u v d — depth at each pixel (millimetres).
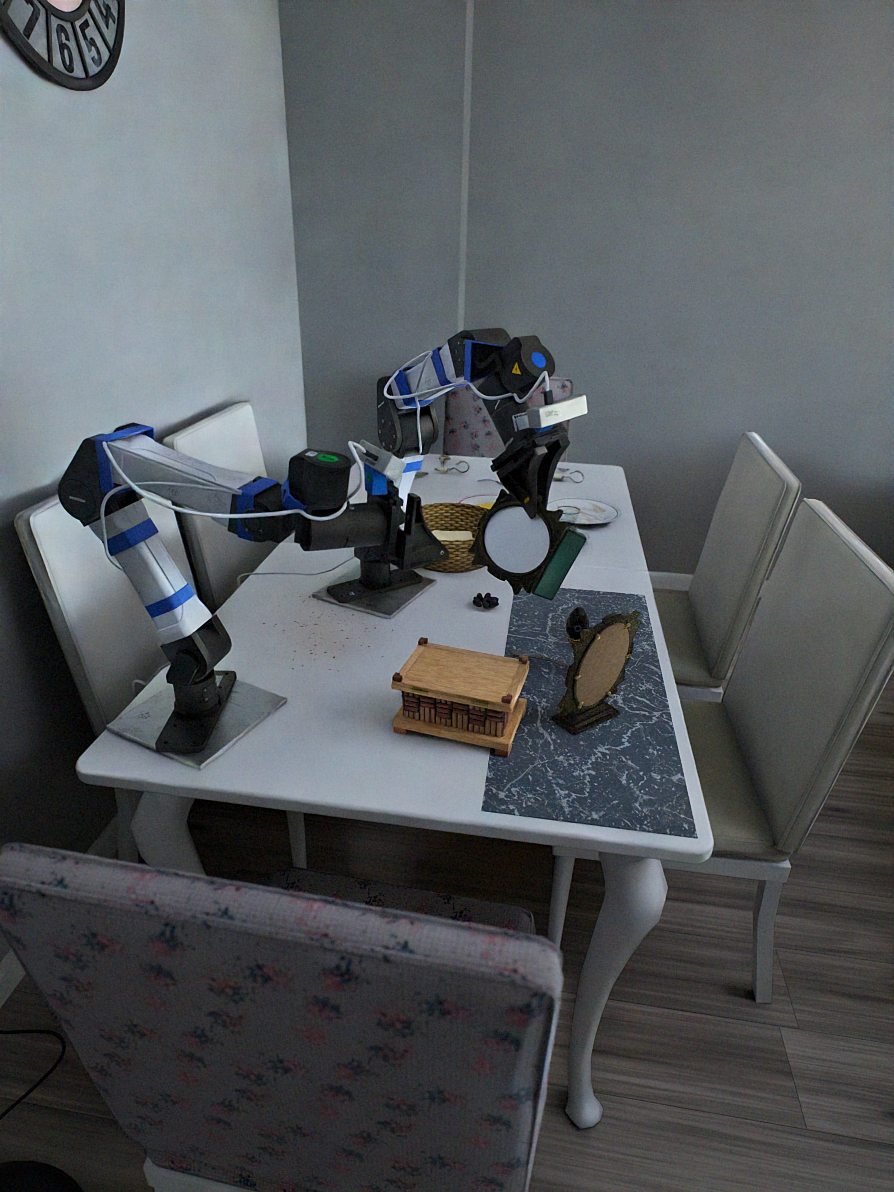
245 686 1169
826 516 1373
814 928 1673
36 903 574
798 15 2342
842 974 1569
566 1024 1457
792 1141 1275
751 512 1728
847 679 1152
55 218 1446
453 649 1124
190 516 1868
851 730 1161
